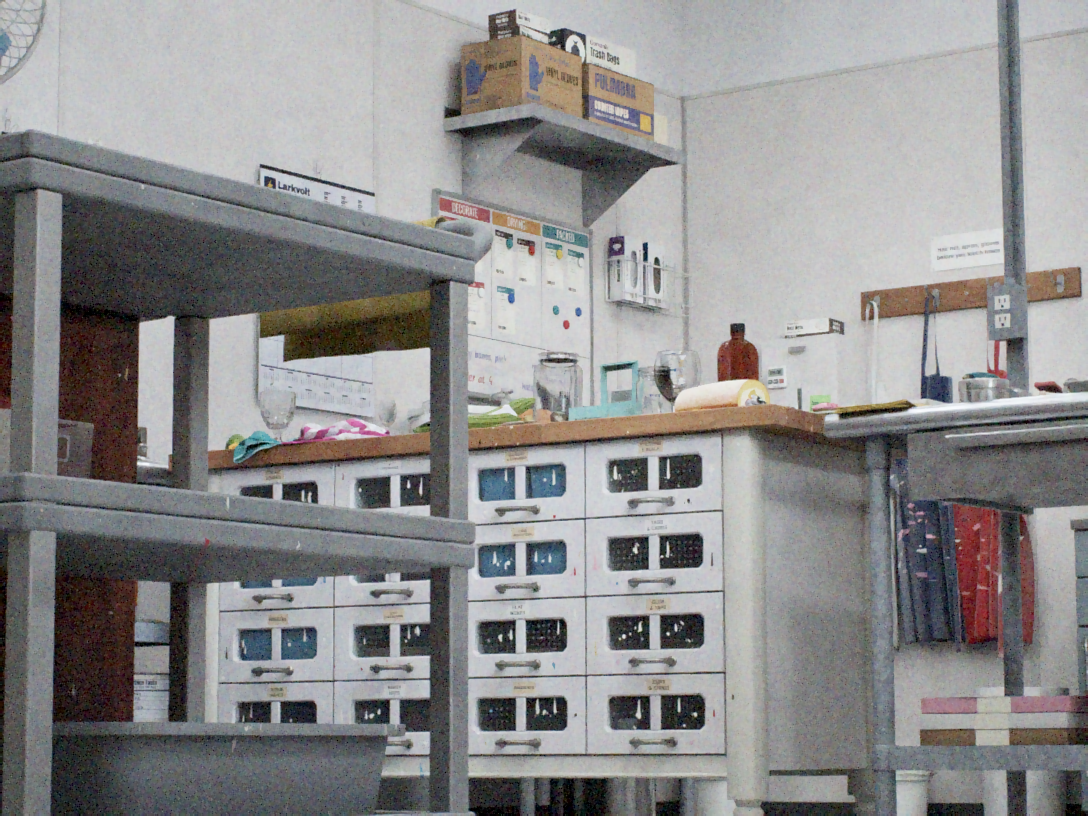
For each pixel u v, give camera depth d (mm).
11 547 2632
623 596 5296
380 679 5604
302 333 3493
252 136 7249
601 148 8336
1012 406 4892
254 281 3202
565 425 5382
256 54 7289
